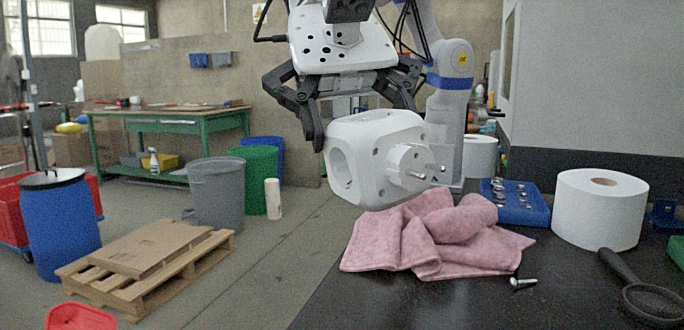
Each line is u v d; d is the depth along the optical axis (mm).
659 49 641
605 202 500
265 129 3454
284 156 3449
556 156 768
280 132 3402
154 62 3765
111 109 3321
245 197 2738
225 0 5690
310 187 3427
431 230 535
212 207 2285
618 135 710
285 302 1703
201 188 2250
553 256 520
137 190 3417
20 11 3079
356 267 497
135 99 3830
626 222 502
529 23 726
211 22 10131
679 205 690
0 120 6932
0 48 3515
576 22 691
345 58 327
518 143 791
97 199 2325
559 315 387
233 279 1900
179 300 1709
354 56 329
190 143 3840
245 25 5667
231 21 5741
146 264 1698
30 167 4378
